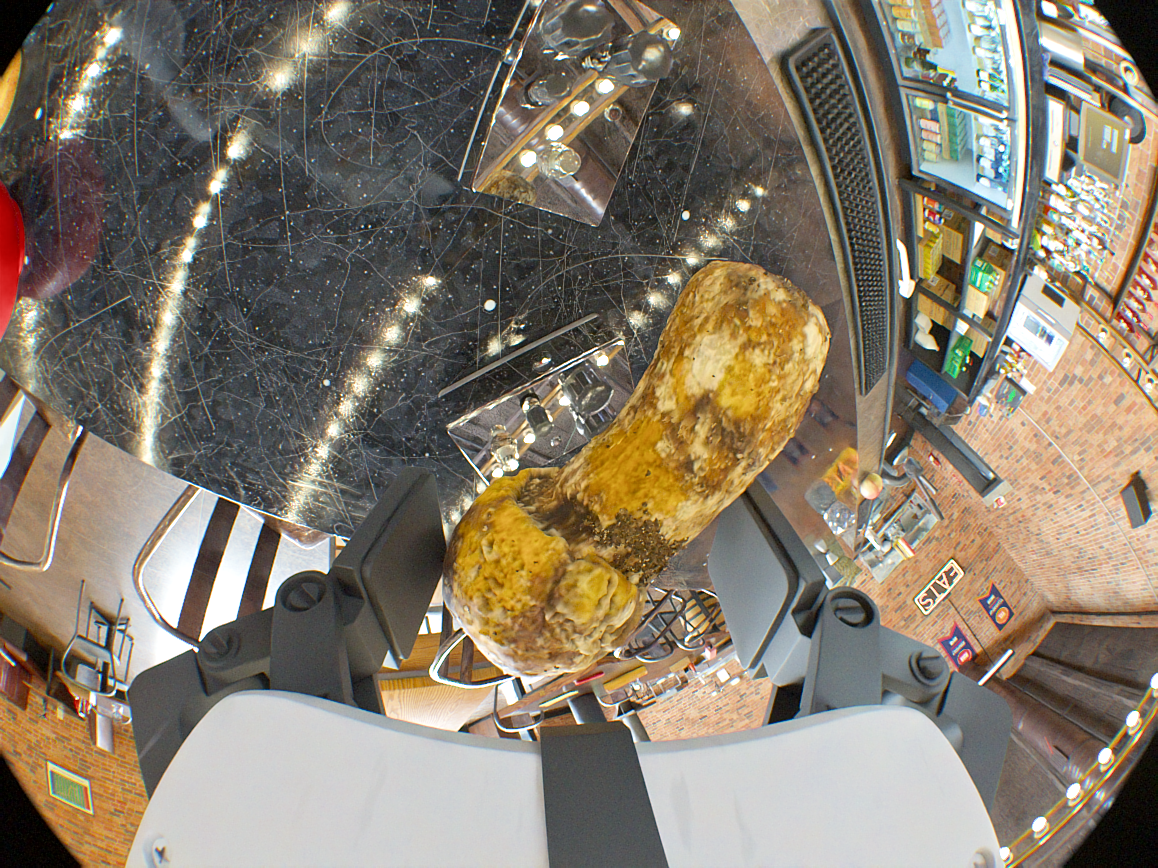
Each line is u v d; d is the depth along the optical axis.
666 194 0.216
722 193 0.228
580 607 0.070
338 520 0.272
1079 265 0.746
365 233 0.165
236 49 0.071
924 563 4.994
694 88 0.172
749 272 0.072
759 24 0.156
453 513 0.319
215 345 0.155
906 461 1.205
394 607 0.067
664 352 0.084
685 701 7.047
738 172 0.221
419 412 0.246
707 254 0.256
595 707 2.144
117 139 0.055
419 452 0.265
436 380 0.237
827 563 2.051
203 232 0.119
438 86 0.133
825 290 0.336
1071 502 1.669
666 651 2.203
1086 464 1.312
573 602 0.070
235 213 0.124
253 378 0.179
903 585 5.143
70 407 0.101
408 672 0.872
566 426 0.251
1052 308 0.996
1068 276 0.940
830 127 0.218
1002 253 1.450
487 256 0.201
